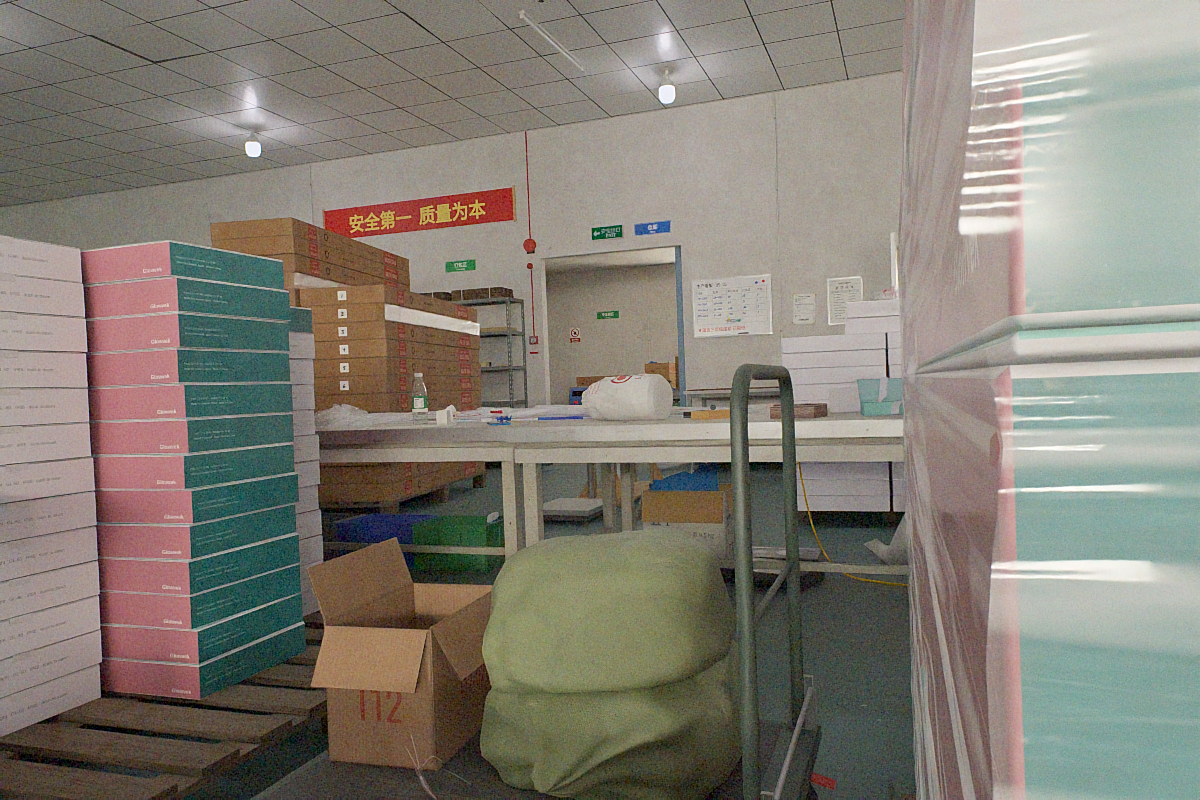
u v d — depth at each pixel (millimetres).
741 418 1159
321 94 8059
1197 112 91
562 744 1325
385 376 5626
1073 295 96
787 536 1627
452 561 4050
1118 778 94
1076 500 94
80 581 2069
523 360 9507
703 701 1366
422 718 1529
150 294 2068
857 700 2243
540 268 9407
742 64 7691
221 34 6700
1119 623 93
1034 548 96
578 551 1422
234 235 5790
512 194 9475
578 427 2840
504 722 1457
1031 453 95
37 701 1977
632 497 3950
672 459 2747
